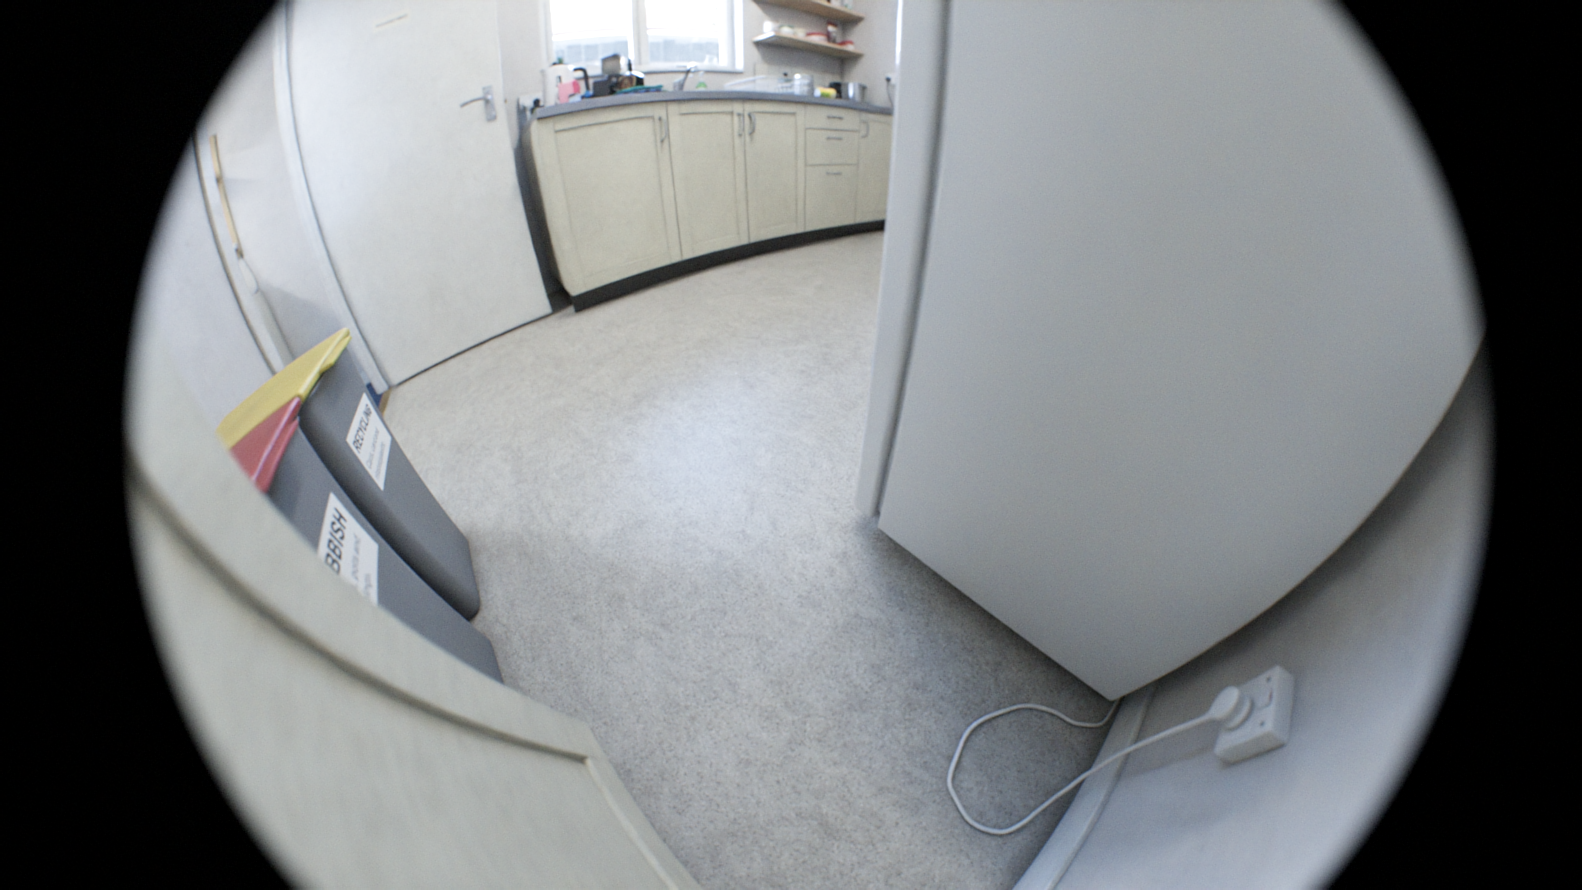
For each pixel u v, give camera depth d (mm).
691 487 808
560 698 462
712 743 443
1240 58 80
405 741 105
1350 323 100
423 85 636
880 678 522
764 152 1679
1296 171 93
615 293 1645
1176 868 111
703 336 1321
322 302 872
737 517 753
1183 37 102
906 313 440
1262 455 193
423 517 480
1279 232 126
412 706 131
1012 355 361
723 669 530
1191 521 266
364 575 247
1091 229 245
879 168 2241
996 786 380
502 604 567
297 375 239
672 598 617
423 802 85
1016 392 376
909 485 575
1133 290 241
